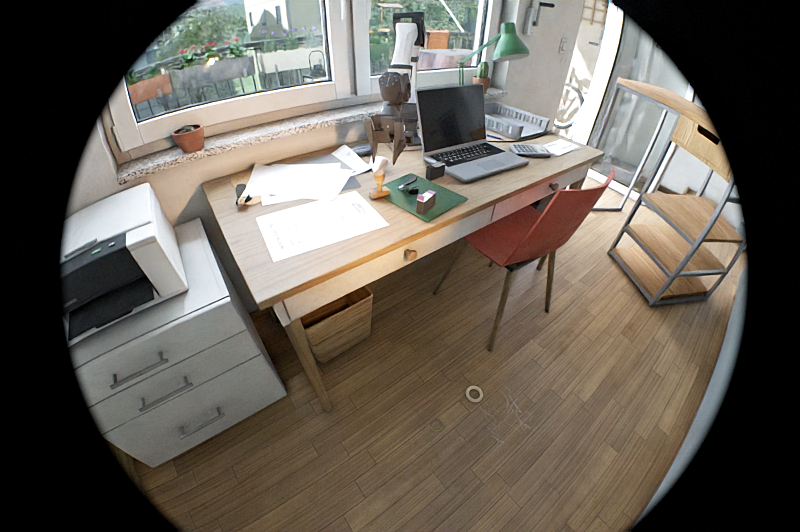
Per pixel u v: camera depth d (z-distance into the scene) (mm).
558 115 3520
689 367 1264
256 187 901
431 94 997
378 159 984
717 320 1472
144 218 657
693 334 1407
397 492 937
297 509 885
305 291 668
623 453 1008
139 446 788
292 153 1097
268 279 619
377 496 927
